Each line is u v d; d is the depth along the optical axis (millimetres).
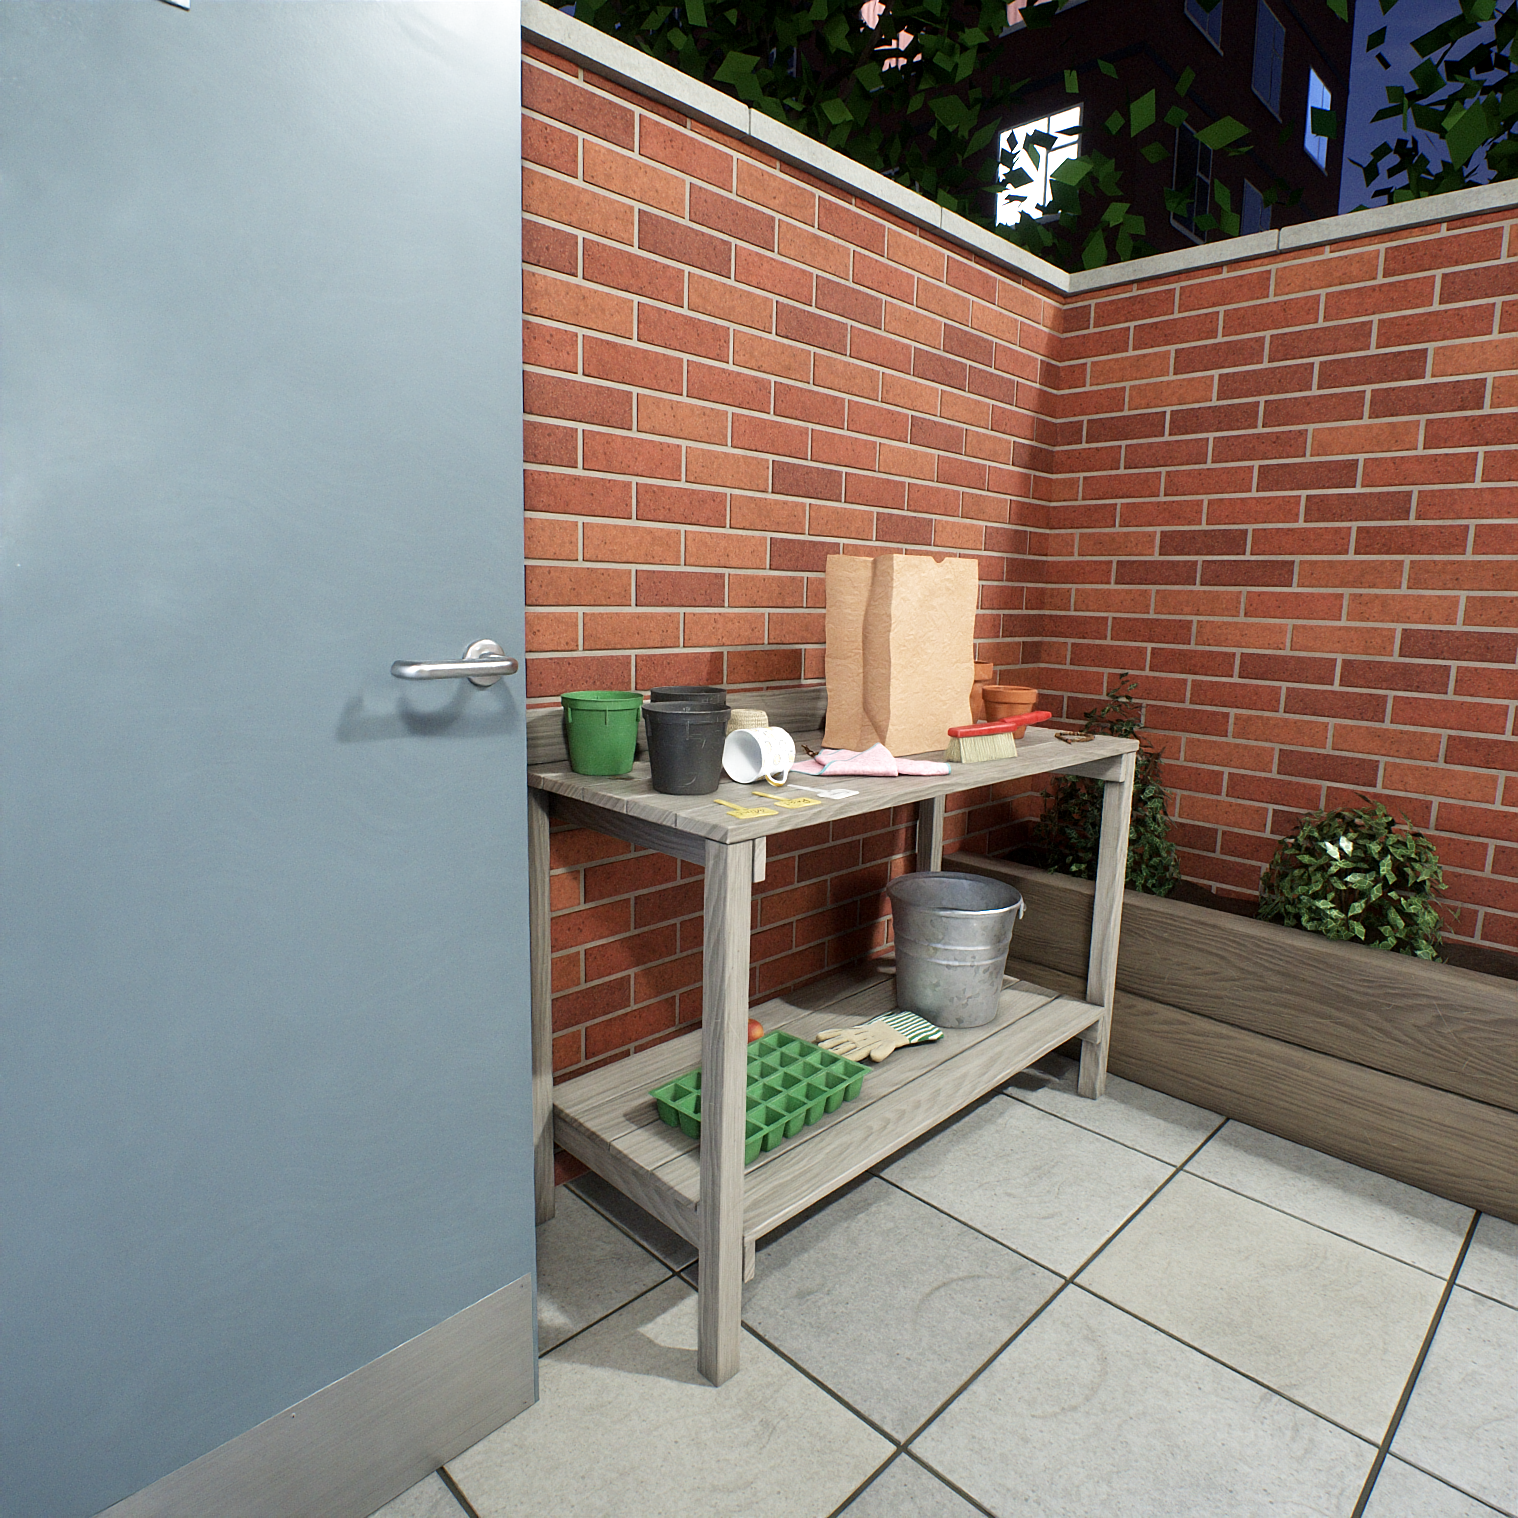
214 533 849
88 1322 849
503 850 1115
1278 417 2225
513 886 1131
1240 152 4204
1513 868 1985
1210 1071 2033
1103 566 2566
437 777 1041
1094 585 2595
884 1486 1157
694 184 1660
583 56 1451
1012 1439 1227
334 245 890
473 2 955
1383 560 2103
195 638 848
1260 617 2299
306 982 962
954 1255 1581
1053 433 2617
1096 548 2576
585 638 1626
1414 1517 1114
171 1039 875
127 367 783
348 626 949
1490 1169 1683
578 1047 1729
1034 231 3559
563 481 1555
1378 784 2156
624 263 1581
